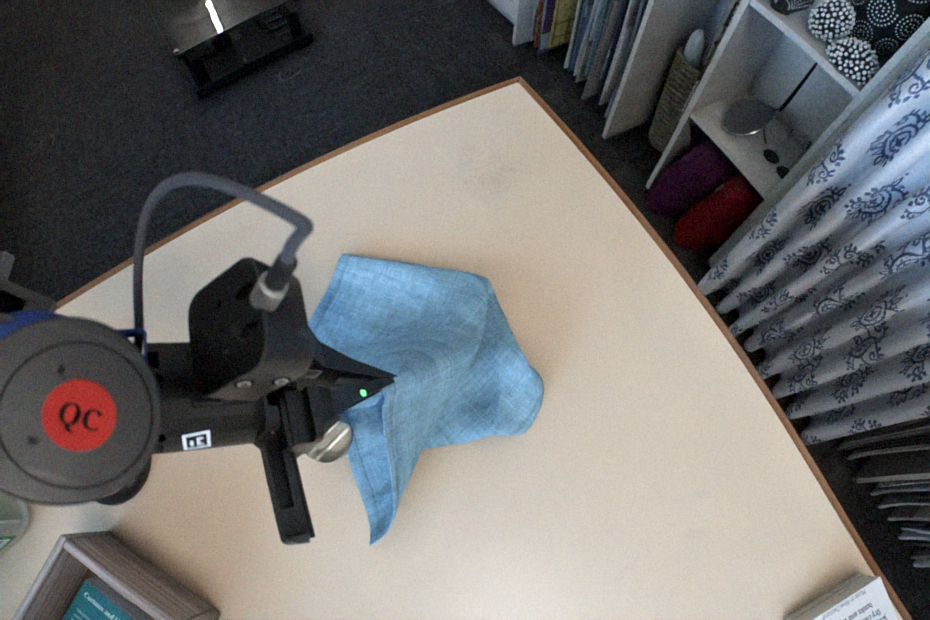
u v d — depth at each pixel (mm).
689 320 444
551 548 368
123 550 336
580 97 1752
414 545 366
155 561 348
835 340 964
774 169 1167
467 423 390
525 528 374
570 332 437
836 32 770
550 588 356
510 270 458
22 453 111
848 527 370
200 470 380
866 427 984
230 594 343
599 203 490
